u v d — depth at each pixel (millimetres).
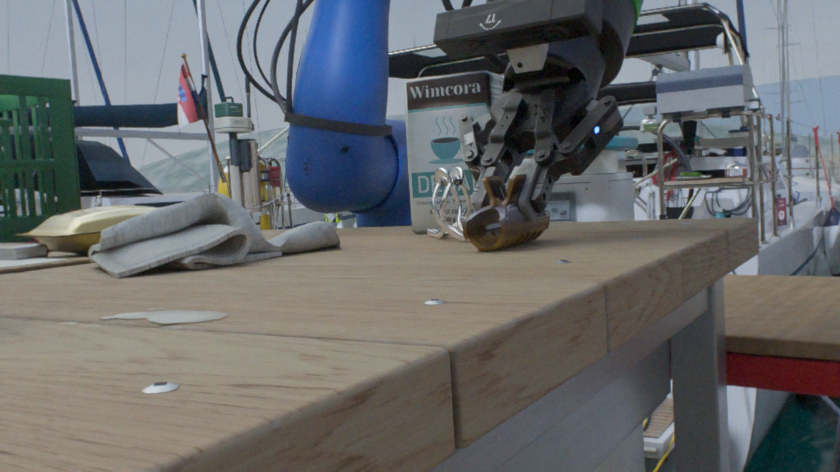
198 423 176
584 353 337
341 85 994
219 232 552
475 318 287
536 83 631
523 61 608
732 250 615
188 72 5509
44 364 251
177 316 330
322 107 998
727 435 724
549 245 560
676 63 9694
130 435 170
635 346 510
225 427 172
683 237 560
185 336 286
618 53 648
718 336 698
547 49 613
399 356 232
